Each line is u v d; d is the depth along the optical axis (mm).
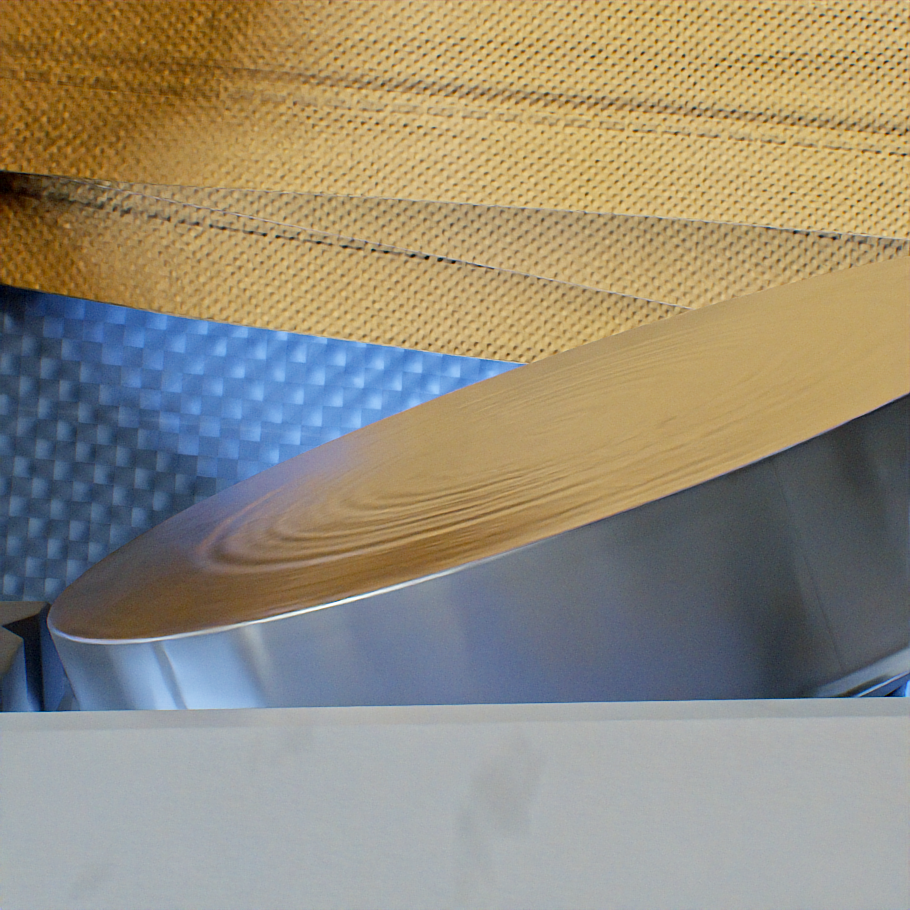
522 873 71
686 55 194
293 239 203
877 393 112
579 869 72
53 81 193
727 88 194
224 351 213
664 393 132
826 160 194
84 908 69
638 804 76
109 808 77
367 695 109
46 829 75
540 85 194
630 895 70
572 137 194
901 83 195
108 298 201
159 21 193
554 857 72
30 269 201
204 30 194
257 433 214
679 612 107
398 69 194
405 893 70
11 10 192
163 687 116
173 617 118
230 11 194
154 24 193
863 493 108
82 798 78
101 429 212
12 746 82
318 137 194
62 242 201
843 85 194
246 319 202
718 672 107
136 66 193
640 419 127
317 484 143
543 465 123
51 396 211
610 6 194
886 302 136
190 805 77
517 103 194
